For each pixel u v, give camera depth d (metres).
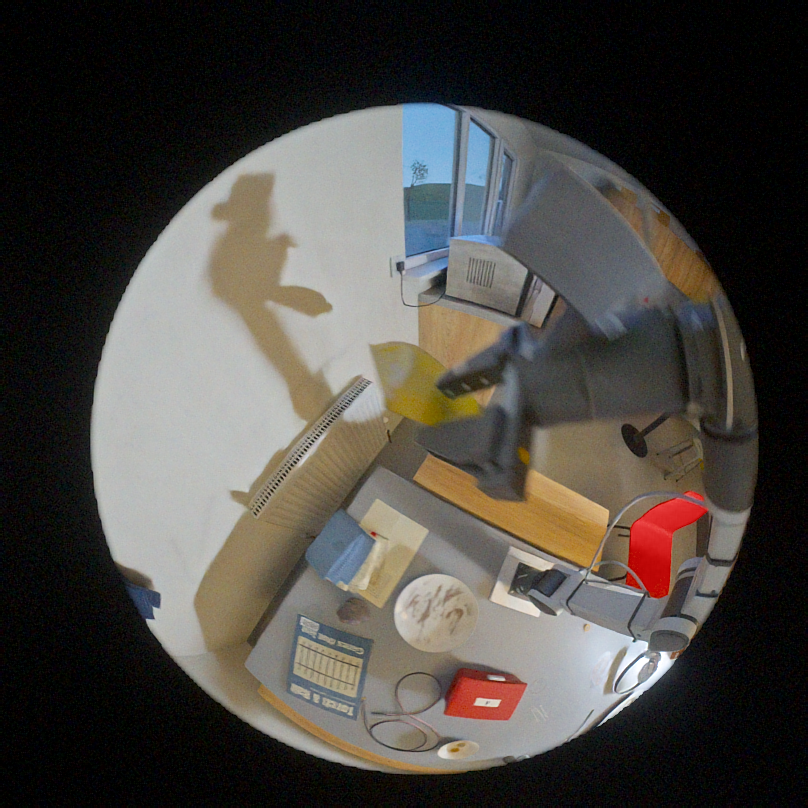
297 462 0.605
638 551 0.643
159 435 0.230
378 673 0.301
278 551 0.781
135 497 0.175
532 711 0.211
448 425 0.145
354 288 0.565
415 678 0.298
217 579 0.454
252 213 0.183
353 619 0.304
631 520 1.131
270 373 0.465
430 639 0.349
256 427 0.493
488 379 0.165
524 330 0.139
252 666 0.245
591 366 0.073
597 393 0.075
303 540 0.958
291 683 0.245
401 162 0.322
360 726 0.198
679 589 0.075
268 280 0.323
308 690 0.243
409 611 0.386
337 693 0.253
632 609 0.133
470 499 0.826
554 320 0.085
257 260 0.270
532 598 0.300
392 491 0.548
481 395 1.227
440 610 0.389
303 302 0.443
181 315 0.191
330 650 0.320
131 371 0.129
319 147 0.141
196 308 0.214
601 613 0.168
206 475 0.377
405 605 0.391
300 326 0.478
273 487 0.564
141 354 0.140
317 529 0.873
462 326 0.923
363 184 0.318
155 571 0.206
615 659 0.247
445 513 0.520
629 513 1.163
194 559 0.358
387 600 0.404
